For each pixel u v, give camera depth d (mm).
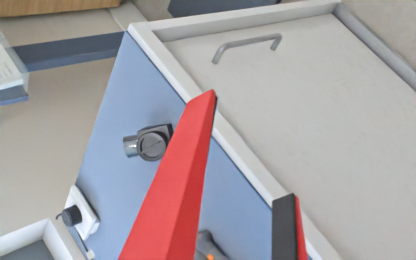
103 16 1569
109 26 1547
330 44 924
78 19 1510
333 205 634
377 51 969
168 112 658
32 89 1252
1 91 943
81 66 1377
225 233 637
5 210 1010
